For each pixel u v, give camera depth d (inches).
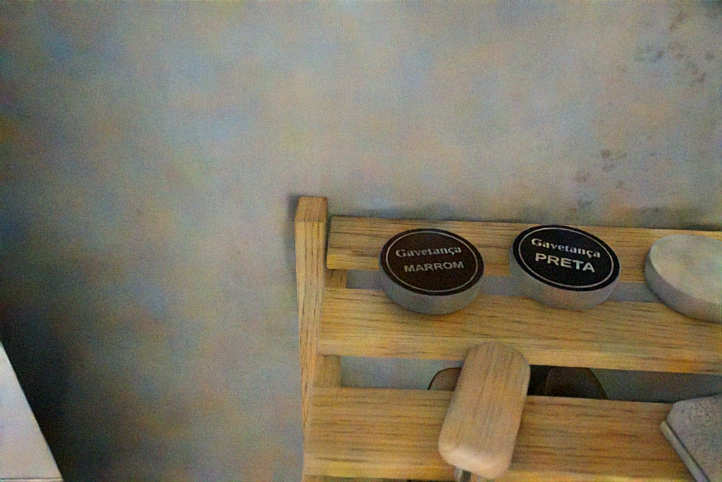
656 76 16.94
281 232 20.56
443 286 16.14
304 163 18.89
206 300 22.57
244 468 29.11
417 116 17.82
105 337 23.88
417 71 16.99
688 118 17.68
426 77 17.09
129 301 22.68
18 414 18.21
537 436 13.73
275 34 16.49
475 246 18.53
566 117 17.73
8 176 19.50
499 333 15.94
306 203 18.60
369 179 19.18
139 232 20.71
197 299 22.55
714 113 17.57
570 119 17.77
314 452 13.26
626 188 19.14
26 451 19.32
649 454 13.52
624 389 24.91
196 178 19.34
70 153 18.92
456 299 16.02
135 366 24.87
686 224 19.91
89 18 16.41
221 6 16.09
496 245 18.60
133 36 16.65
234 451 28.30
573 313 16.57
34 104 17.97
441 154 18.56
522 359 13.47
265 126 18.15
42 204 20.12
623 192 19.23
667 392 24.92
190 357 24.49
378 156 18.66
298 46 16.66
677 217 19.75
